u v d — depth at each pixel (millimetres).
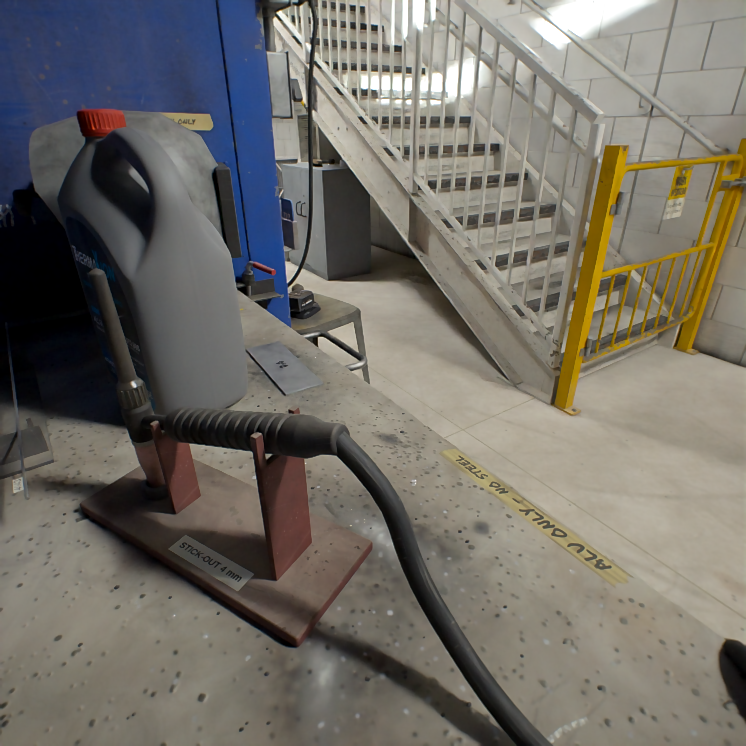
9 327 732
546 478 1801
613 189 1771
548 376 2307
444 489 417
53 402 554
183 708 262
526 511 392
